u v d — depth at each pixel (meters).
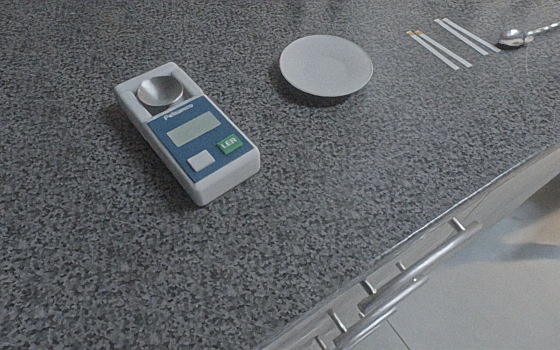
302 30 0.427
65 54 0.396
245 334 0.236
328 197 0.296
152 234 0.276
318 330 0.605
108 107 0.351
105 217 0.284
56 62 0.388
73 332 0.236
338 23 0.436
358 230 0.280
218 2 0.458
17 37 0.409
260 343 0.237
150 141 0.306
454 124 0.344
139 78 0.331
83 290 0.251
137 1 0.457
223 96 0.363
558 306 1.143
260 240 0.274
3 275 0.258
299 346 0.615
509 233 1.275
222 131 0.295
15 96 0.358
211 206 0.290
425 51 0.407
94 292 0.251
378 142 0.331
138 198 0.294
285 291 0.252
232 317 0.242
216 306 0.246
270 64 0.392
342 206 0.292
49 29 0.420
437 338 1.077
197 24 0.431
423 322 1.101
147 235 0.275
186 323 0.240
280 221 0.283
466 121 0.347
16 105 0.351
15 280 0.256
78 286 0.253
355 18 0.442
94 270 0.259
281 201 0.294
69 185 0.300
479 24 0.437
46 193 0.295
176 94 0.323
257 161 0.293
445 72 0.387
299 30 0.427
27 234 0.275
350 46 0.390
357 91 0.369
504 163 0.319
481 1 0.465
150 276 0.257
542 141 0.333
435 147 0.328
